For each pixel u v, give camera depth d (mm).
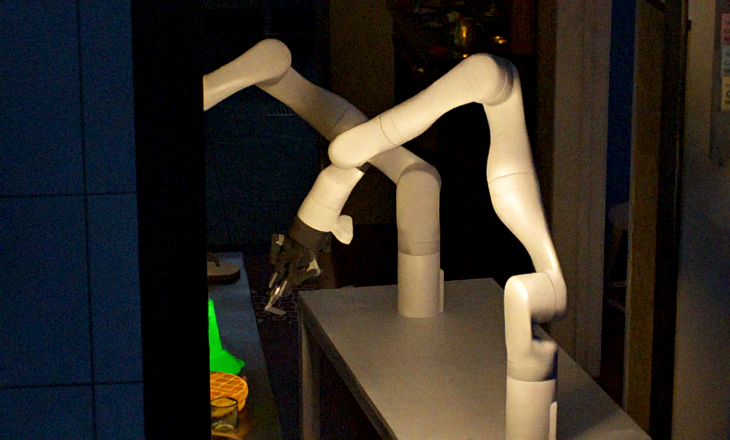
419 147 7436
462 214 6706
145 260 2145
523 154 3897
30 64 2079
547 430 3896
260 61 4544
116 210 2128
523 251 6763
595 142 6376
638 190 5357
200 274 2320
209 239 8058
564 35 6275
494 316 4676
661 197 5064
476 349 4465
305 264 4178
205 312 2333
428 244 4627
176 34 2243
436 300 4679
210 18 12232
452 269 6753
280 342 6908
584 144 6361
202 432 2370
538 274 3854
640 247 5356
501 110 3964
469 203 6699
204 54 11487
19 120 2092
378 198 7865
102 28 2077
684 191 4945
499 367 4357
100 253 2139
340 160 4063
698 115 4898
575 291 6499
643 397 5378
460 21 6631
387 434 4074
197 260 2315
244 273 4750
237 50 11591
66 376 2170
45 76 2083
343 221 4180
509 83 3932
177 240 2224
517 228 3884
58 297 2146
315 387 4884
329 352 4561
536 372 3857
